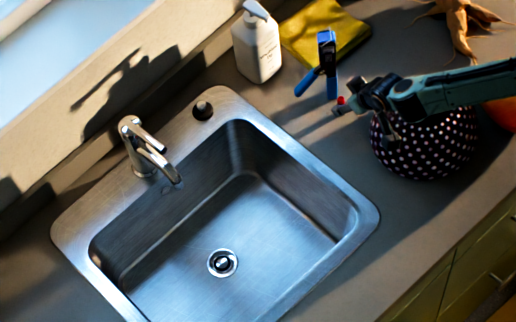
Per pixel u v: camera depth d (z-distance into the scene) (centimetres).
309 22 171.8
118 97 163.4
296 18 171.9
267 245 172.8
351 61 167.5
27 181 161.6
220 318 168.3
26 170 159.2
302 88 162.3
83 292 158.3
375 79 140.6
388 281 147.5
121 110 166.8
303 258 170.1
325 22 171.2
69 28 150.4
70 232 163.8
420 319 181.8
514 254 207.0
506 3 165.9
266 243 173.0
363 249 150.8
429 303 177.0
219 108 168.7
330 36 148.9
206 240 176.0
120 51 154.7
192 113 169.0
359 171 157.3
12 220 163.5
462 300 200.6
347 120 162.2
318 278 149.9
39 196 164.2
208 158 171.3
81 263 160.5
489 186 151.0
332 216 164.2
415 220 151.1
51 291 159.7
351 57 167.9
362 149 159.0
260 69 165.2
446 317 201.2
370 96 138.8
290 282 168.5
